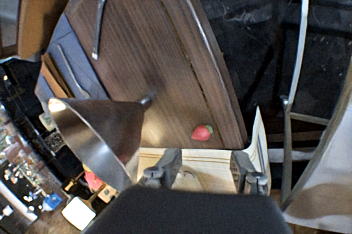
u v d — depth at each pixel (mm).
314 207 264
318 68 641
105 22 202
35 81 1782
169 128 269
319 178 223
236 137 212
